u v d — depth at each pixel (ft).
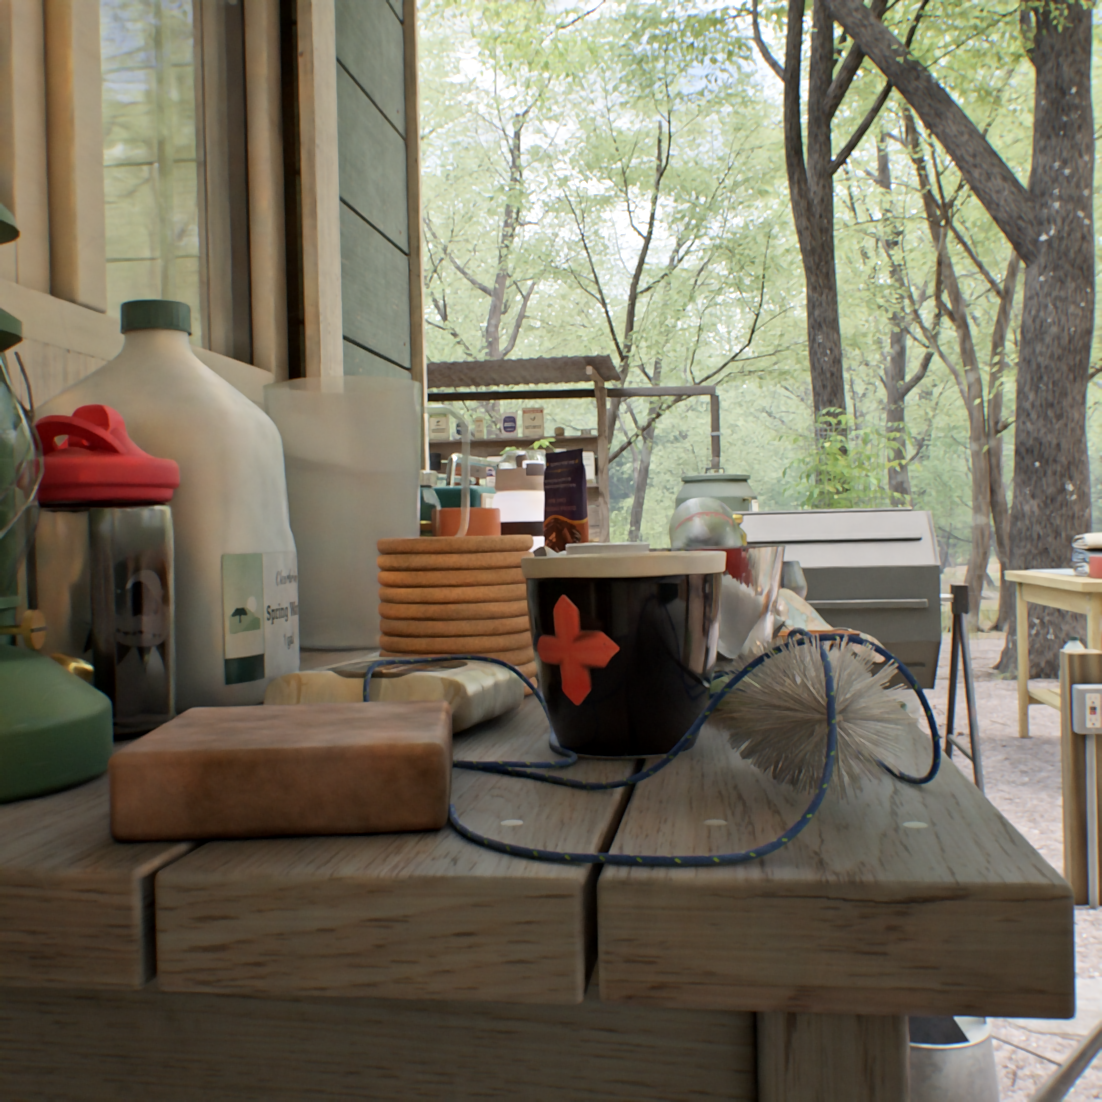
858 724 1.378
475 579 2.448
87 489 2.037
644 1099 1.340
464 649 2.443
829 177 29.635
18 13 3.096
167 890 1.238
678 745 1.488
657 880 1.168
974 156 26.682
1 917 1.264
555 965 1.182
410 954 1.203
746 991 1.154
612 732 1.785
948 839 1.286
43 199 3.191
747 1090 1.324
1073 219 25.861
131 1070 1.425
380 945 1.207
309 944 1.217
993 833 1.307
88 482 2.028
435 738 1.402
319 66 4.704
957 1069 5.623
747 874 1.171
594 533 30.535
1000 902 1.120
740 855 1.208
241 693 2.399
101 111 3.365
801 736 1.387
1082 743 10.303
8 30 3.064
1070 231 25.862
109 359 3.380
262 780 1.355
